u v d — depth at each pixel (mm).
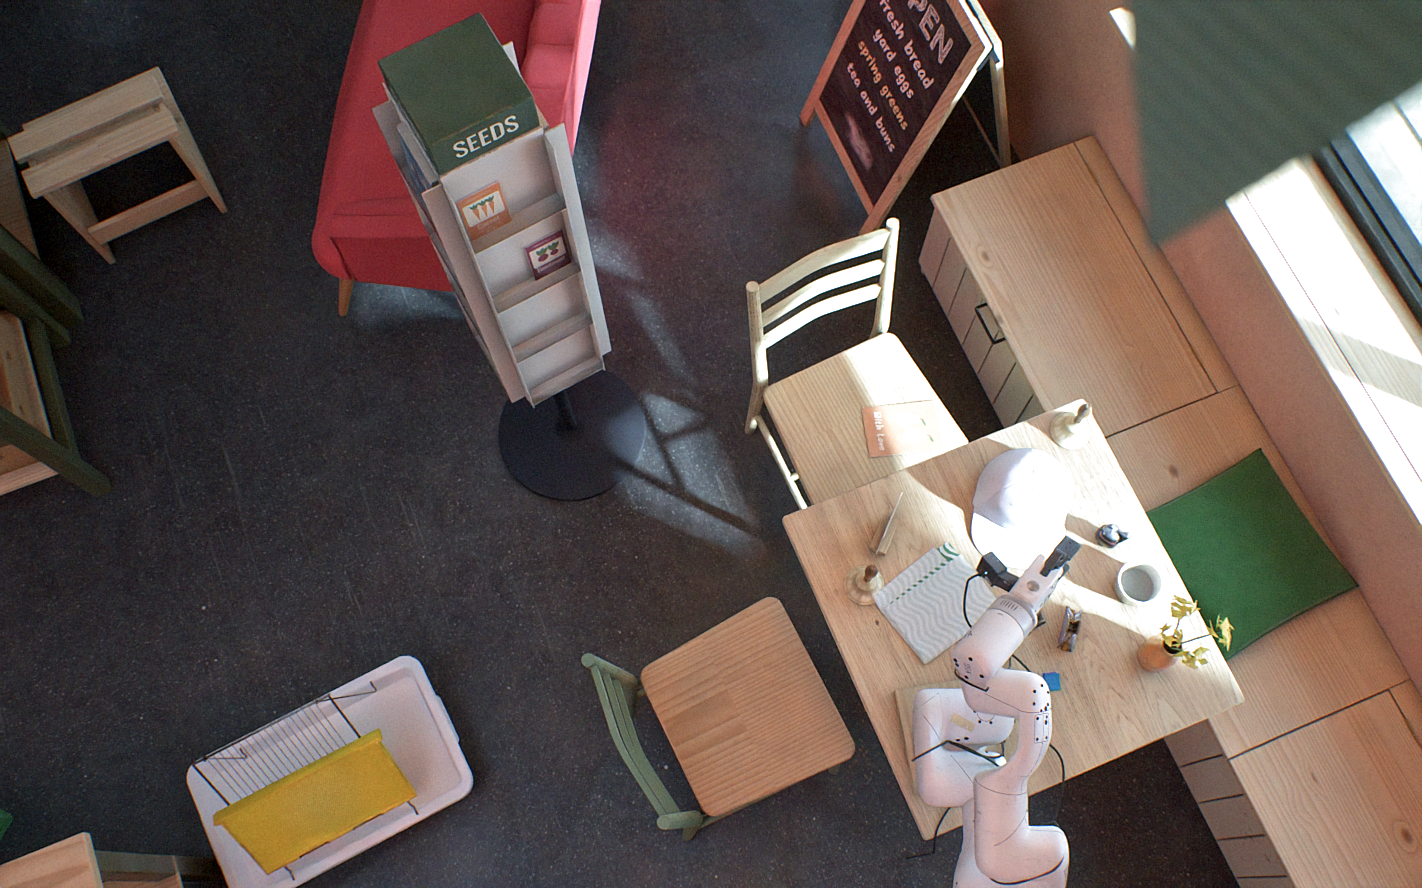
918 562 2708
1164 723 2602
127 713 3359
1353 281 2758
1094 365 3158
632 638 3410
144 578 3472
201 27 4023
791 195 3820
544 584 3458
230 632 3424
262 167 3865
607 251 3767
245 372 3657
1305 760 2859
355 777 2985
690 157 3863
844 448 3096
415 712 3257
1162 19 337
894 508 2748
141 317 3713
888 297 3070
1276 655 2932
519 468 3545
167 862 2903
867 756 3309
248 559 3486
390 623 3428
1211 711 2608
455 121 2010
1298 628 2951
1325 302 2743
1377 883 2777
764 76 3950
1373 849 2799
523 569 3471
